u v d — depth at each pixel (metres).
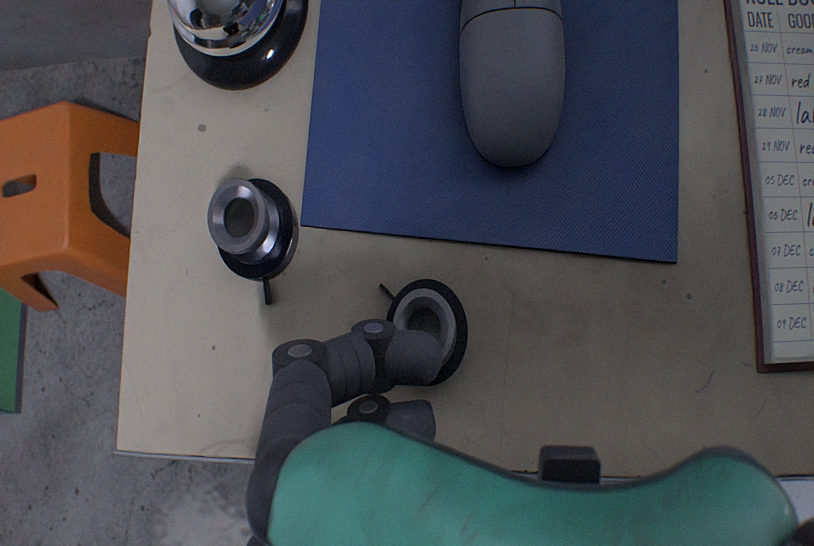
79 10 1.020
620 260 0.315
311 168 0.335
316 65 0.342
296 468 0.148
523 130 0.298
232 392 0.327
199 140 0.347
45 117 0.956
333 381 0.219
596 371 0.309
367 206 0.329
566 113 0.324
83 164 0.977
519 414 0.310
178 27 0.321
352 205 0.330
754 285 0.304
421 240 0.327
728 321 0.305
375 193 0.330
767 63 0.309
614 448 0.304
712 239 0.311
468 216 0.323
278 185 0.339
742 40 0.314
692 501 0.099
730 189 0.313
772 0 0.313
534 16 0.296
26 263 0.940
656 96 0.320
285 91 0.345
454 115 0.330
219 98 0.349
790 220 0.298
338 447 0.143
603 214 0.316
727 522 0.093
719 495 0.097
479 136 0.308
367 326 0.242
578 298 0.315
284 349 0.221
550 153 0.322
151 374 0.333
